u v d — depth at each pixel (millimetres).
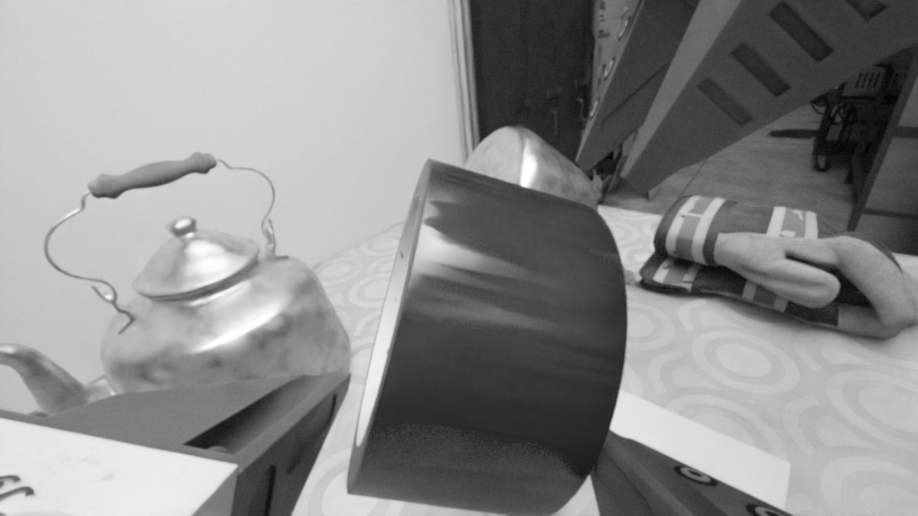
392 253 661
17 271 392
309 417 81
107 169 425
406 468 85
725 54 61
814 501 272
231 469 52
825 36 55
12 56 358
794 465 294
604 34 2809
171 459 52
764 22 57
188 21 449
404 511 294
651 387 369
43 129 383
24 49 362
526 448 85
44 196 394
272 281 349
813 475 287
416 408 80
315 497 311
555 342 85
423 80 733
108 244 440
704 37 65
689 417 338
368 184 693
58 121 389
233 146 514
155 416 65
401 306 82
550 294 87
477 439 83
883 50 53
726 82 63
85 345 446
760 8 56
